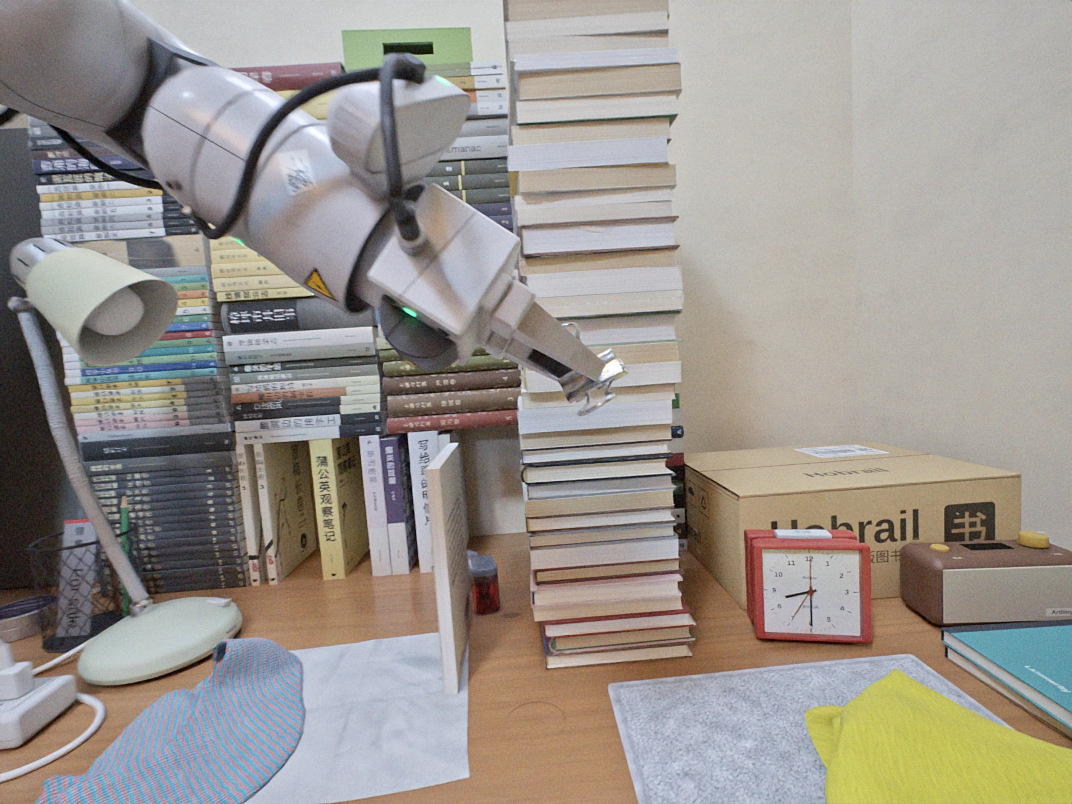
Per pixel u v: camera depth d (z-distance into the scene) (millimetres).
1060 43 543
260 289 709
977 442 676
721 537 623
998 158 620
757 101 862
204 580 732
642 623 485
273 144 211
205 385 713
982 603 496
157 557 730
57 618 616
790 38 856
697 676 456
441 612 452
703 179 869
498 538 868
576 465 478
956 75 669
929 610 511
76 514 794
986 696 412
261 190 212
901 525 573
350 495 790
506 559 772
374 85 181
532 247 456
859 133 856
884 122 799
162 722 424
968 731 346
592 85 442
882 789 309
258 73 683
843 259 889
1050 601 492
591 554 481
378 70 199
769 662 476
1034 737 367
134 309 545
